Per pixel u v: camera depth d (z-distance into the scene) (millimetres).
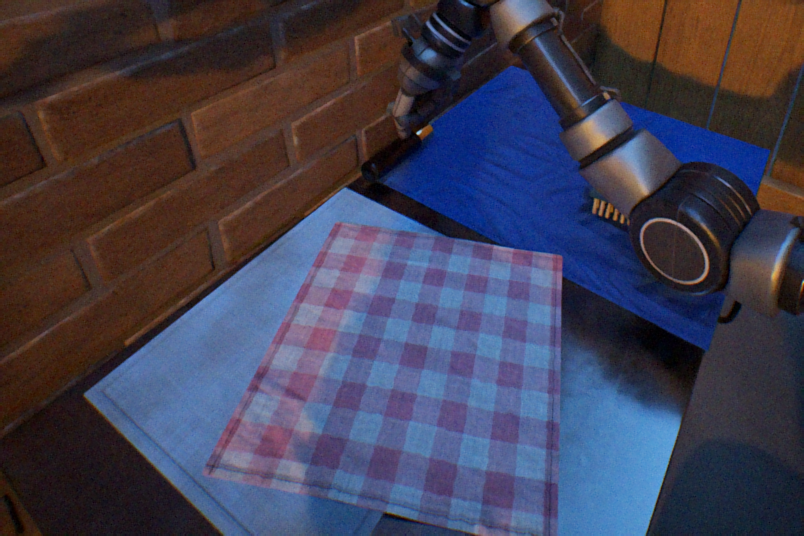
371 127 754
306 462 434
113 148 467
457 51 647
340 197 710
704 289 511
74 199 448
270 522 400
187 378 492
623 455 451
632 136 575
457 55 650
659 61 1392
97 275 485
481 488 426
